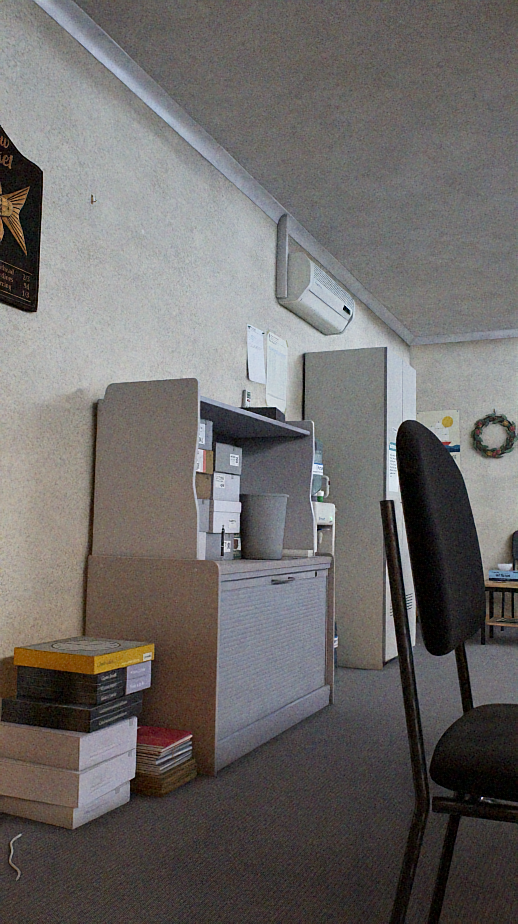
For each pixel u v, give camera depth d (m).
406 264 5.409
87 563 2.870
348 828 2.144
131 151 3.179
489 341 7.211
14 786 2.177
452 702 3.731
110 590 2.788
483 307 6.418
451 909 1.697
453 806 1.120
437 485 1.374
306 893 1.759
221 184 3.914
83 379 2.866
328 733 3.128
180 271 3.526
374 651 4.566
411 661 1.171
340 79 3.191
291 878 1.832
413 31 2.875
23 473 2.566
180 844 2.015
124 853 1.954
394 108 3.404
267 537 3.209
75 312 2.829
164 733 2.540
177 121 3.490
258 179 4.126
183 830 2.108
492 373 7.177
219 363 3.863
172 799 2.344
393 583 1.189
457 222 4.653
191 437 2.725
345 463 4.731
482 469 7.144
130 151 3.172
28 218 2.570
